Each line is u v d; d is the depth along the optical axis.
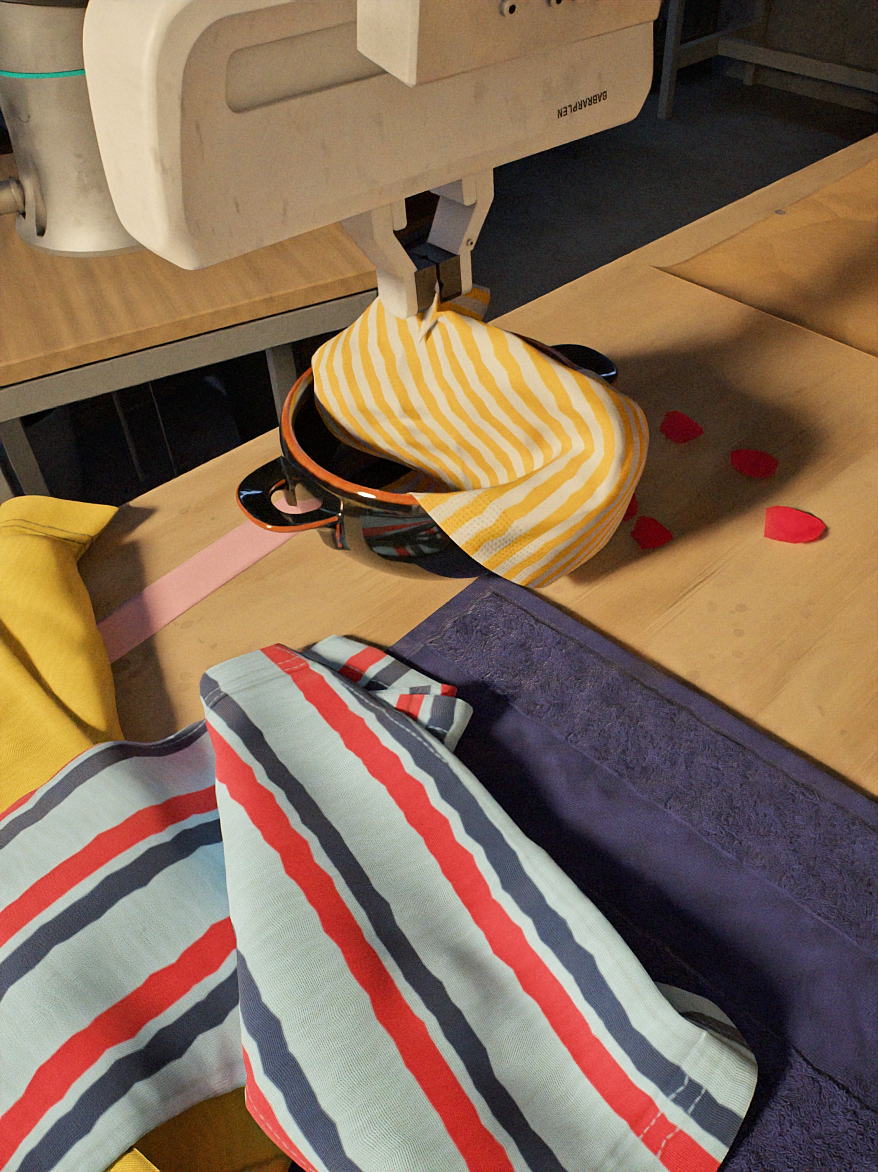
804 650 0.365
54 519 0.414
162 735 0.347
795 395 0.490
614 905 0.288
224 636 0.381
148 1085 0.233
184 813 0.296
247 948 0.254
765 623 0.376
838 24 3.275
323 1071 0.232
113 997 0.249
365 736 0.319
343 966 0.251
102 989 0.250
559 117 0.326
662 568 0.400
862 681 0.353
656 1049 0.240
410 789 0.303
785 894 0.289
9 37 0.605
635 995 0.246
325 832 0.286
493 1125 0.230
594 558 0.406
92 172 0.662
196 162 0.257
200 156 0.257
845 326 0.537
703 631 0.374
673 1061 0.239
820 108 3.386
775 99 3.469
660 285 0.581
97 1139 0.222
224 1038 0.251
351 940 0.258
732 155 3.084
